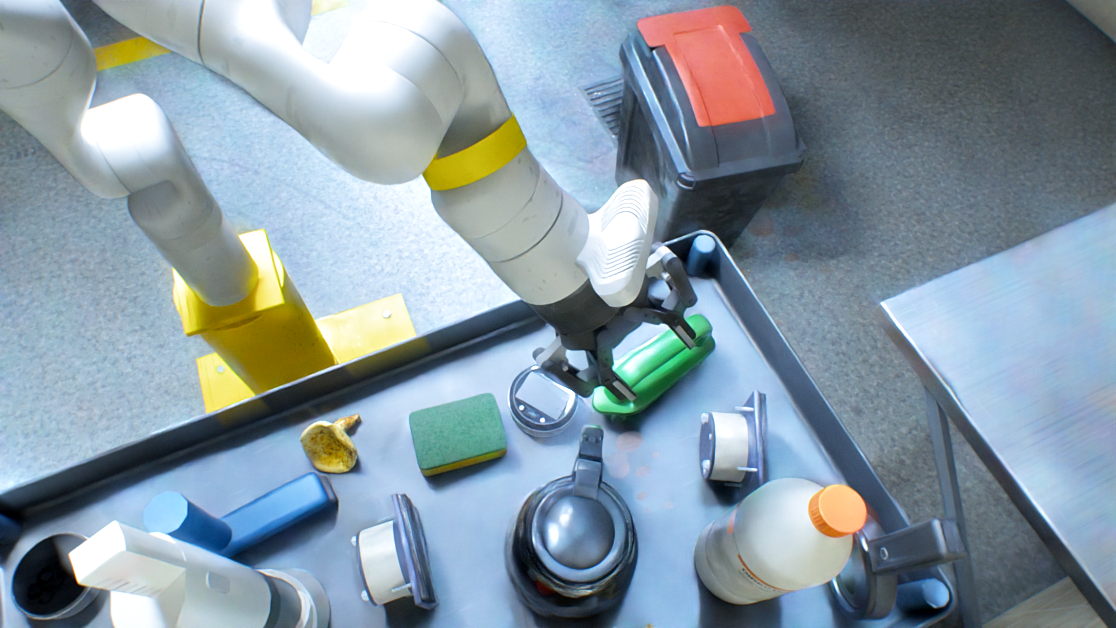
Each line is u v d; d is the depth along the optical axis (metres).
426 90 0.348
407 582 0.621
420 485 0.722
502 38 2.139
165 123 0.722
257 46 0.333
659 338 0.721
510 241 0.421
